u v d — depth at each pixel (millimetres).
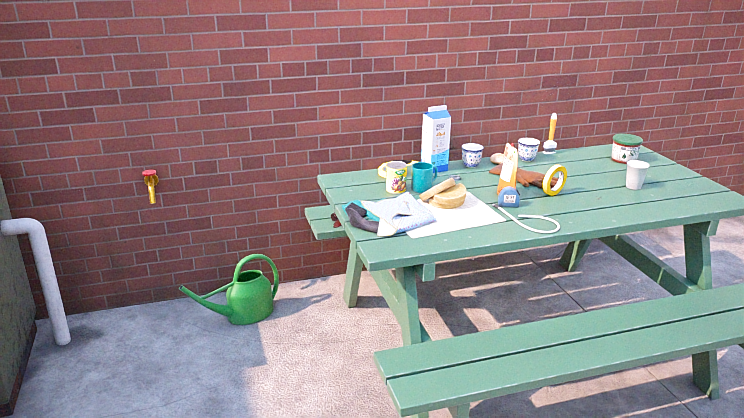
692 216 2217
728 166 3682
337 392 2425
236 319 2794
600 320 2135
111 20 2414
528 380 1860
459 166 2614
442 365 1918
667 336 2058
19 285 2547
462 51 2891
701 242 2362
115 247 2798
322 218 2824
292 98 2750
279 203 2941
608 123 3301
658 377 2520
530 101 3107
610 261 3350
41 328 2775
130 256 2836
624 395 2425
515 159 2251
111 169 2650
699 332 2079
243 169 2820
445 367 1923
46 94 2456
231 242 2953
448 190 2245
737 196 2364
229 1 2509
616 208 2259
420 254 1946
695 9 3164
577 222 2155
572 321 2128
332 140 2887
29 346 2617
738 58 3372
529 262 3333
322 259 3137
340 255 3158
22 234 2654
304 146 2859
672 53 3234
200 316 2867
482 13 2842
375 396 2407
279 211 2958
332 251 3135
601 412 2342
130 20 2434
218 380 2481
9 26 2324
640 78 3241
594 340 2035
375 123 2914
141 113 2590
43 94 2453
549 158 2708
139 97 2562
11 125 2466
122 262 2836
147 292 2934
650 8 3085
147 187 2727
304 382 2475
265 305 2831
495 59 2956
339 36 2696
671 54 3235
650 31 3140
